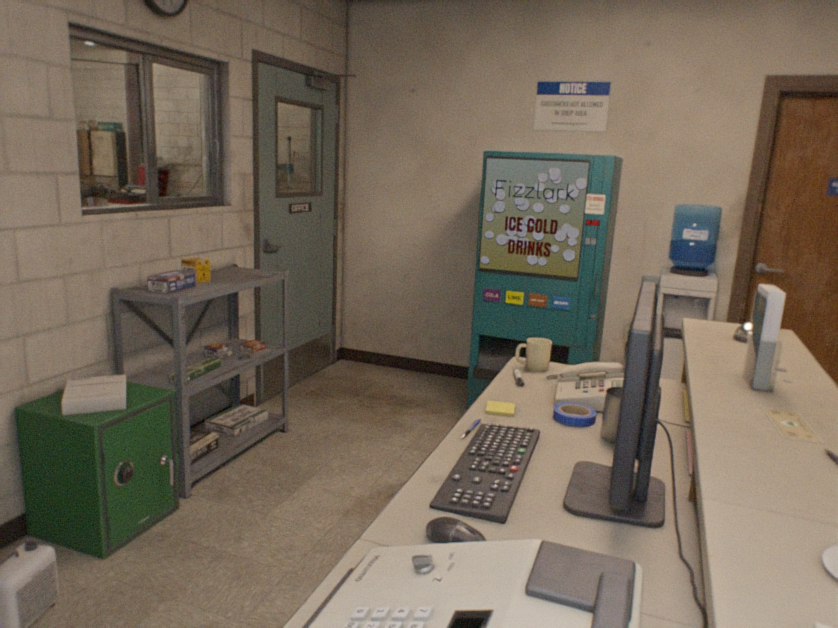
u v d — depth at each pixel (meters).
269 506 2.896
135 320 3.002
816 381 1.470
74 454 2.399
